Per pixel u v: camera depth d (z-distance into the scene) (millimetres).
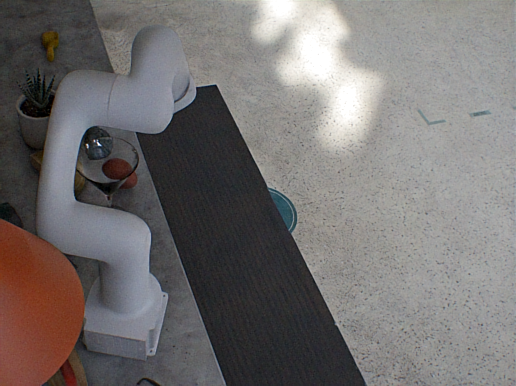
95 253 903
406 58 3316
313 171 2671
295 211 2510
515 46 3552
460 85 3220
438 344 2185
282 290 2250
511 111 3133
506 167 2847
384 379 2072
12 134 1374
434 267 2411
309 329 2160
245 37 3253
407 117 2989
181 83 1017
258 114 2866
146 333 1016
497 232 2573
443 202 2647
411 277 2366
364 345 2148
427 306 2287
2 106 1428
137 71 887
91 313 1027
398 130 2918
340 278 2323
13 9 1684
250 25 3332
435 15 3654
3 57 1544
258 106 2902
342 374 2060
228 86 2972
